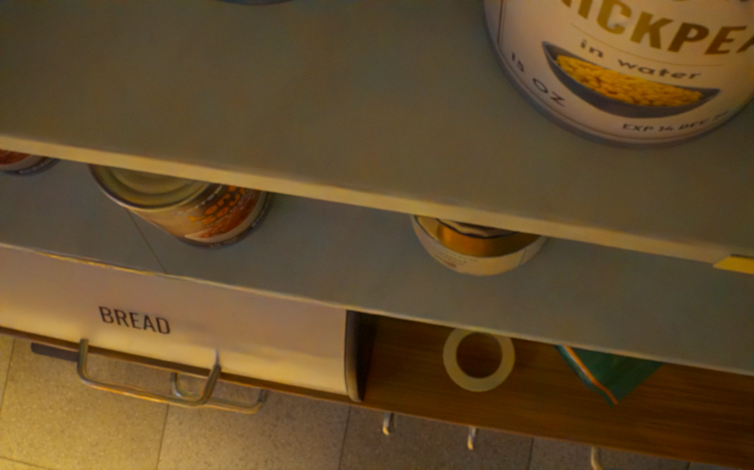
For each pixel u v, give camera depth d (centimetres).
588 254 54.2
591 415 81.7
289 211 56.0
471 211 22.9
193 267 55.9
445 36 23.4
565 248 54.3
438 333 84.0
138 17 24.2
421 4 23.6
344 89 23.4
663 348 52.9
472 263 48.9
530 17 18.6
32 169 56.7
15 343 167.4
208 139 23.5
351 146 23.1
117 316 76.2
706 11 14.6
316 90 23.4
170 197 45.4
